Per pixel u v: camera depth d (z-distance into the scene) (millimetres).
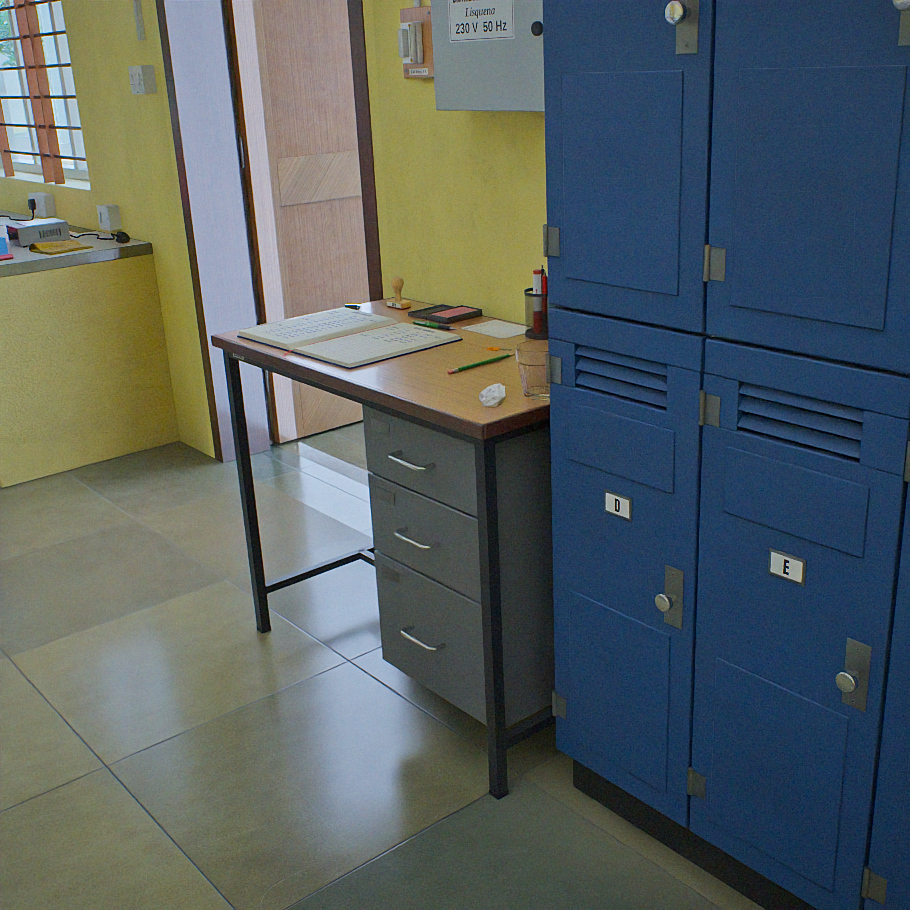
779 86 1337
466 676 2096
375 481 2170
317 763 2232
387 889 1885
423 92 2560
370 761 2230
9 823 2098
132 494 3689
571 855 1943
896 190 1258
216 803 2126
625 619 1804
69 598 2983
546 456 1990
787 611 1541
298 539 3279
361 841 2004
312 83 3807
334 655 2633
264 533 3333
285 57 3719
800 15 1295
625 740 1883
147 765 2253
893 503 1366
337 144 3929
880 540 1394
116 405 3995
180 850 2004
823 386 1401
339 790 2147
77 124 4630
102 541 3333
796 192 1356
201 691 2509
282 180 3817
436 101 2366
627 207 1574
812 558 1484
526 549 2016
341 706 2424
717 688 1681
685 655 1721
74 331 3831
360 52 2698
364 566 3085
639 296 1604
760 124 1371
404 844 1991
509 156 2392
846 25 1255
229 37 3721
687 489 1628
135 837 2043
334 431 4211
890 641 1434
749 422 1516
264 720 2387
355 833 2025
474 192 2512
